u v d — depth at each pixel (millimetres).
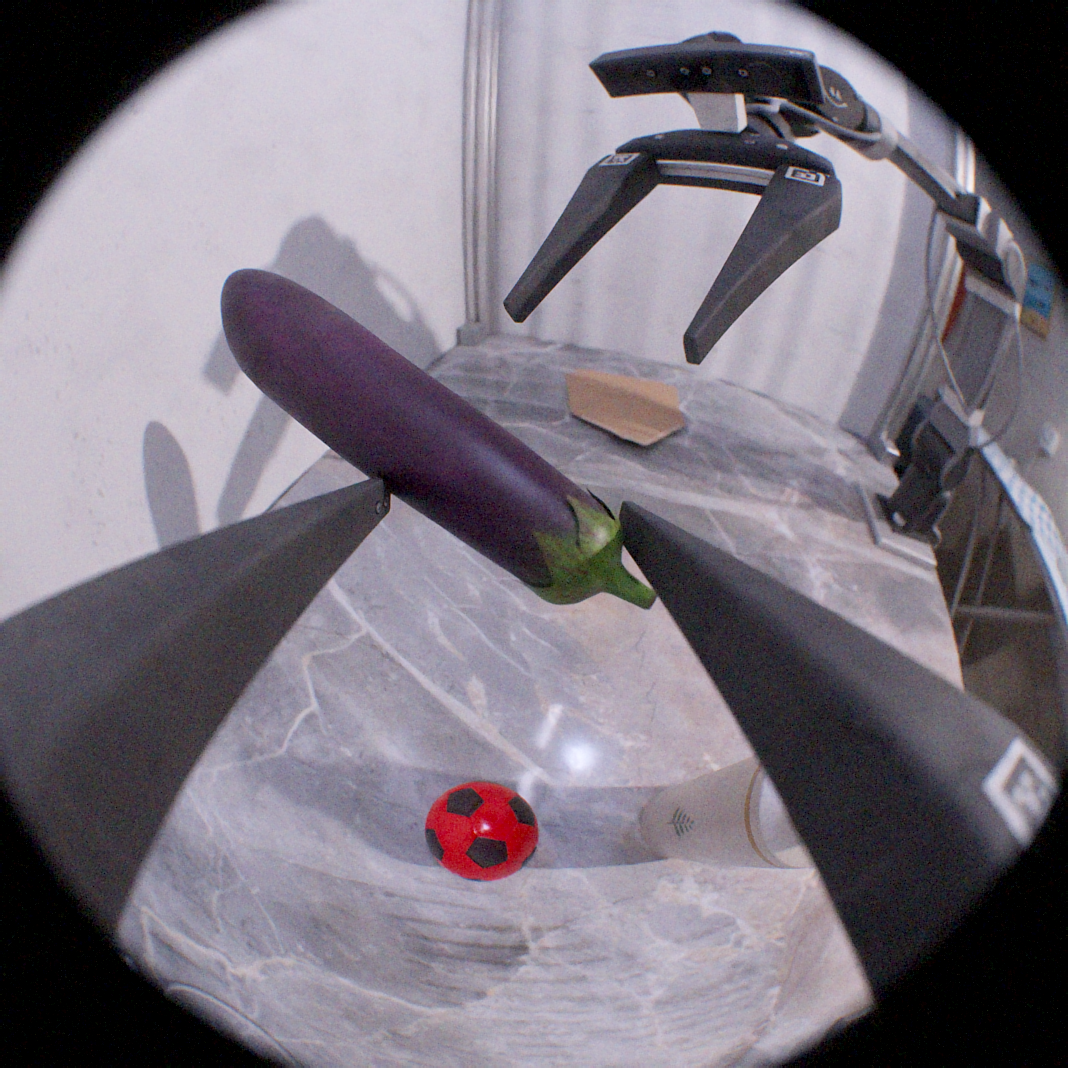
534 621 299
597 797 209
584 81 290
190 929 77
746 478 428
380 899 151
